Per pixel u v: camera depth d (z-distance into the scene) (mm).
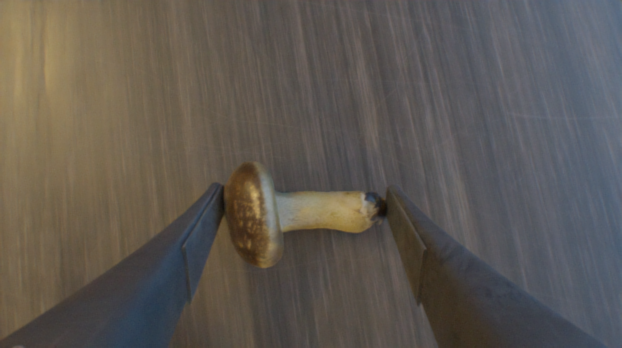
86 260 165
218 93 180
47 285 163
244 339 163
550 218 177
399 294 169
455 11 192
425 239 117
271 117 179
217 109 178
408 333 166
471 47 189
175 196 171
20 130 173
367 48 186
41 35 180
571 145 183
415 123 181
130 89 178
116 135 174
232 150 176
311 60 184
